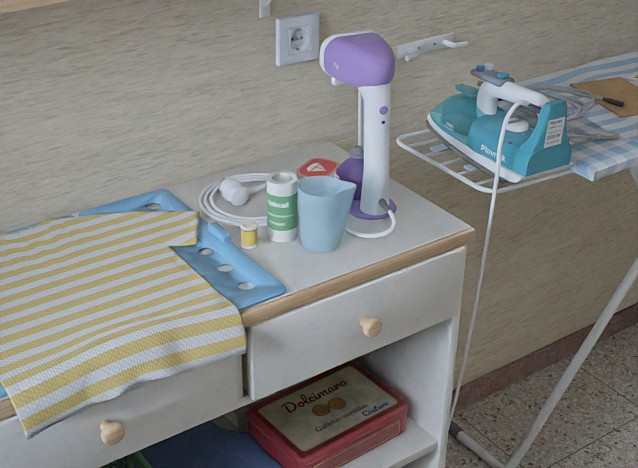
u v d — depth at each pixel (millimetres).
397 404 1820
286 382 1488
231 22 1664
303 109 1832
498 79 1706
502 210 2303
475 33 2011
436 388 1791
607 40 2269
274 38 1728
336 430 1756
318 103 1847
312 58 1781
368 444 1789
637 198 2617
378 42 1553
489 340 2490
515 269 2429
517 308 2504
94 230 1556
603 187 2504
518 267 2433
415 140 2038
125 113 1618
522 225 2372
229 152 1773
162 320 1329
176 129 1688
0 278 1432
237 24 1672
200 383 1385
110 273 1449
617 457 2386
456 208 2203
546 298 2562
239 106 1745
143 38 1580
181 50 1630
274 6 1700
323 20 1774
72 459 1307
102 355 1268
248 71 1725
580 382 2632
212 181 1731
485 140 1706
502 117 1757
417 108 2003
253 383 1448
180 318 1337
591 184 2468
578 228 2515
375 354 1929
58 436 1277
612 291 2738
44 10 1467
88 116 1581
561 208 2436
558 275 2550
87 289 1412
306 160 1811
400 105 1972
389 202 1664
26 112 1517
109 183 1655
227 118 1740
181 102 1671
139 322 1328
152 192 1679
